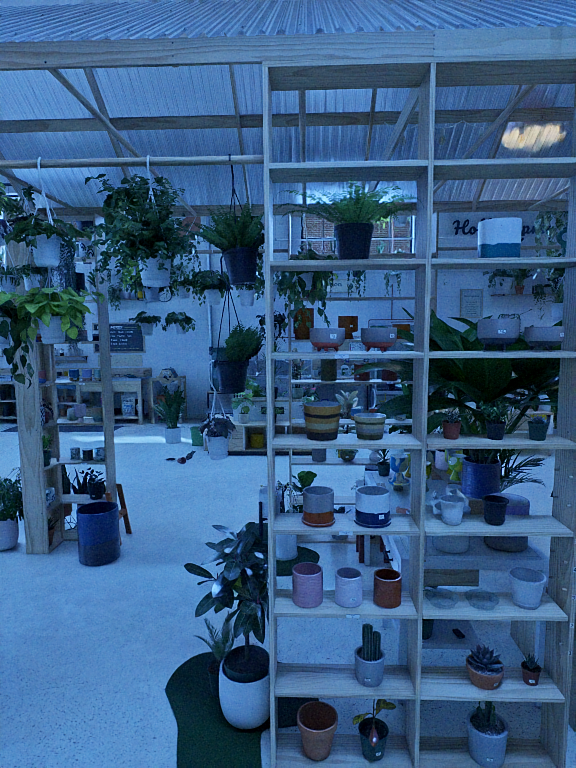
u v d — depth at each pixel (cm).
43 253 193.1
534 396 270.0
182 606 338.8
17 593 357.0
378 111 350.1
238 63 181.6
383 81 191.6
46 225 190.8
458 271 994.6
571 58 176.3
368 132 358.6
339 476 633.4
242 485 599.7
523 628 285.7
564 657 203.5
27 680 268.2
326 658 284.4
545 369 250.7
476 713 216.4
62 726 236.9
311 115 351.7
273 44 179.4
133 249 185.1
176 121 357.2
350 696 206.5
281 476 635.2
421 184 192.9
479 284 998.3
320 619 322.5
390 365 307.6
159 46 180.9
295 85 194.3
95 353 1042.8
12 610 335.4
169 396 833.6
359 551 398.1
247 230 185.0
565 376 202.2
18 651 292.5
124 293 1004.3
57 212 430.0
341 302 1012.3
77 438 866.3
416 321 202.4
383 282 1004.8
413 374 208.4
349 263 187.0
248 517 497.8
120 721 239.7
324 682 213.3
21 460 410.6
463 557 241.0
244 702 226.7
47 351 443.9
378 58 178.6
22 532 464.7
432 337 271.1
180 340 1033.2
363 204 186.0
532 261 184.5
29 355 400.5
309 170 186.8
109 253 184.7
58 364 1040.7
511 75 187.7
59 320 202.6
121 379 975.7
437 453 354.1
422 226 191.4
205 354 1034.5
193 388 1043.4
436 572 247.0
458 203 416.9
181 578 376.8
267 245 187.4
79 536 397.3
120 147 378.0
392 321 1012.8
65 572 387.4
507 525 202.6
